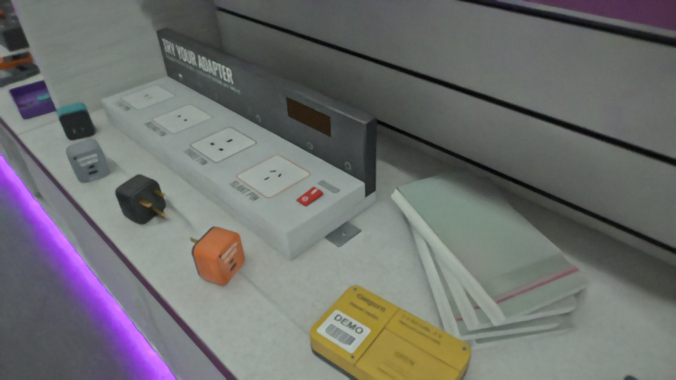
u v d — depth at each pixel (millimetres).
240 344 470
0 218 2107
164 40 834
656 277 518
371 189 618
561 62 521
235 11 927
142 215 612
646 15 245
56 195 1500
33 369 1494
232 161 652
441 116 676
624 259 541
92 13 815
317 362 451
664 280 514
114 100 818
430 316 489
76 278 1801
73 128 777
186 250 580
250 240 590
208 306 510
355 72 762
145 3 872
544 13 522
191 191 675
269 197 585
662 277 518
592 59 496
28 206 2170
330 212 575
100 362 1507
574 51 506
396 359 416
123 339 1574
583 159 553
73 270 1836
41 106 873
